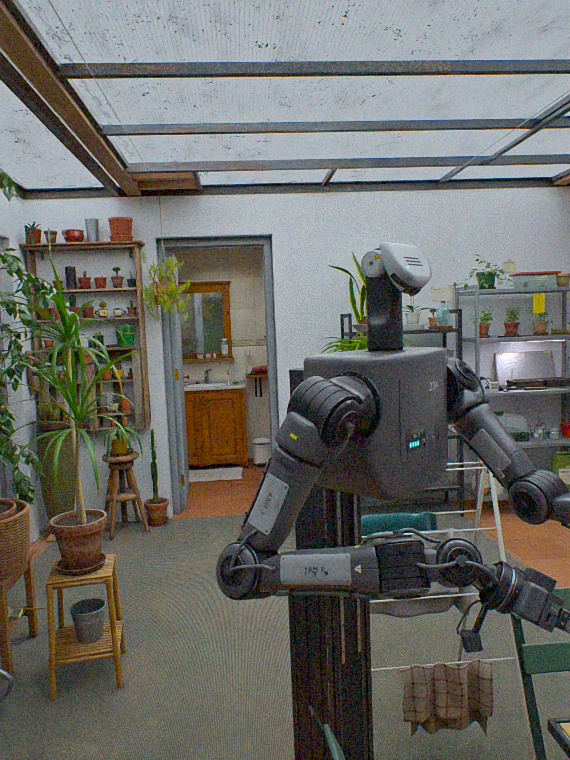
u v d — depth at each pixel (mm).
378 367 1023
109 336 4259
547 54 2293
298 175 4021
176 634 2742
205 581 3300
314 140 3260
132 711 2202
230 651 2581
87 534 2316
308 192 4263
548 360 4501
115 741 2045
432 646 2557
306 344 4375
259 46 2130
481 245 4405
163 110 2720
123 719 2159
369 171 3990
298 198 4268
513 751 1924
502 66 2320
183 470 4590
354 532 1287
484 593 851
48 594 2271
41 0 1781
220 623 2827
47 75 2174
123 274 4226
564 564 3343
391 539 832
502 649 2512
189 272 6082
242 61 2247
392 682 2315
